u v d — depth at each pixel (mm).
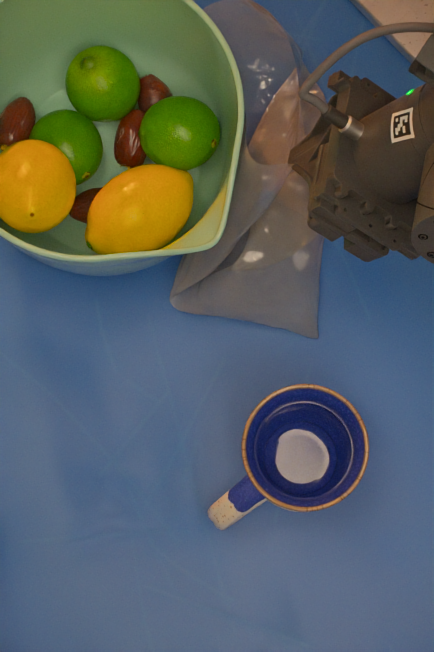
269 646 1080
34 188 1009
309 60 1153
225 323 1120
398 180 881
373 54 1153
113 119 1102
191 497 1099
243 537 1093
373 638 1080
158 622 1084
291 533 1093
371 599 1084
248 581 1088
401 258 1126
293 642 1080
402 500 1096
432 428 1104
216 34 1003
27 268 1129
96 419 1109
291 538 1093
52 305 1124
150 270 1127
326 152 905
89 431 1108
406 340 1115
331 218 890
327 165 890
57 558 1093
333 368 1113
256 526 1094
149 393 1112
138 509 1098
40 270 1129
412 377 1111
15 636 1084
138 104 1117
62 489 1101
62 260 982
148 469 1103
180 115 1064
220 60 1032
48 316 1123
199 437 1106
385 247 914
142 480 1101
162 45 1101
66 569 1091
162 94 1108
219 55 1027
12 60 1088
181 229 1081
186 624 1084
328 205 886
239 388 1111
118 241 1054
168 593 1087
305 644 1080
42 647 1083
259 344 1117
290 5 1160
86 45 1117
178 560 1091
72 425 1109
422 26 841
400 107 870
